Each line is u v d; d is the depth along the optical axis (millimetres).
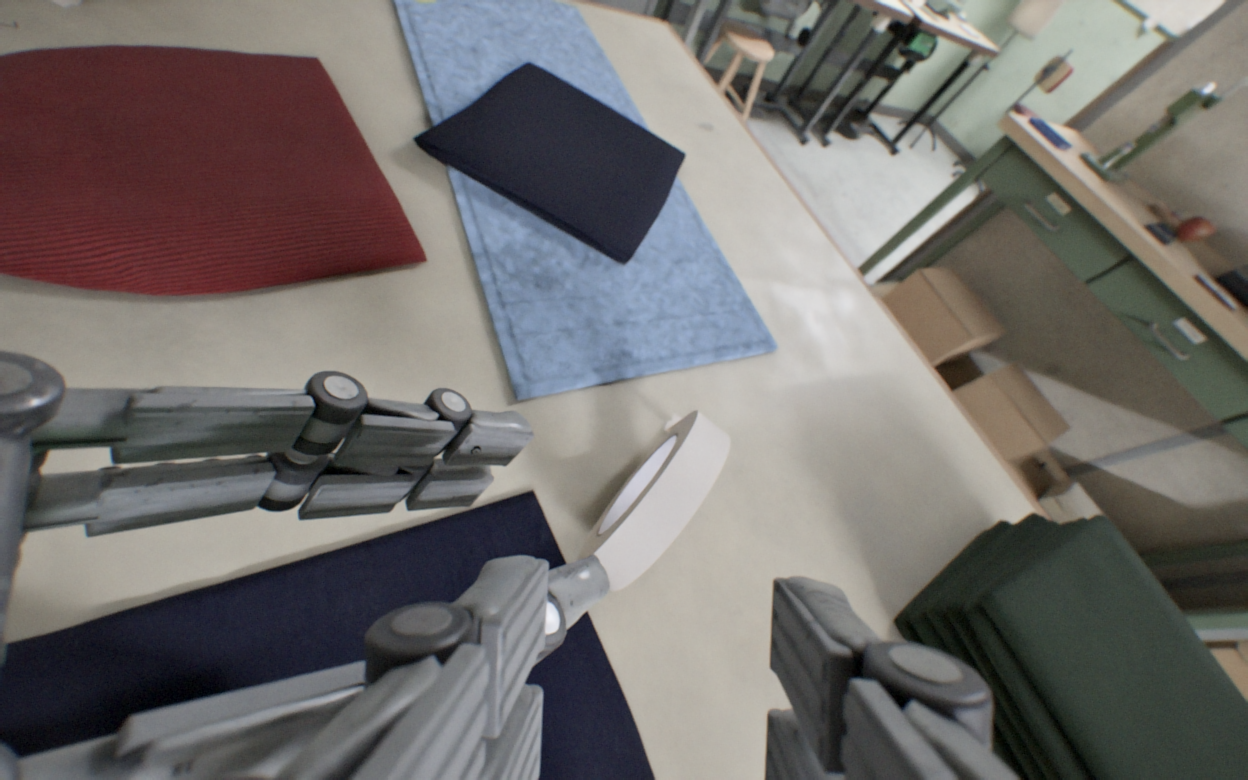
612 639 221
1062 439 1809
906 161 3490
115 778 57
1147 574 289
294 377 227
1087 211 1219
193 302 228
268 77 306
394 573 200
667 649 228
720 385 333
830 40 2971
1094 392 1702
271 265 244
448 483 161
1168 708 236
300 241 256
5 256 201
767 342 372
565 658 208
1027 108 3459
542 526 234
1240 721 254
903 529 328
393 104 356
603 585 134
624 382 302
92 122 246
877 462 354
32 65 250
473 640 71
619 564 176
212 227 241
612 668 213
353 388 121
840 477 331
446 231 311
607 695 207
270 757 68
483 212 327
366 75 361
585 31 538
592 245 347
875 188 2984
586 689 205
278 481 125
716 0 2433
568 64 482
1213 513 1516
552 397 276
